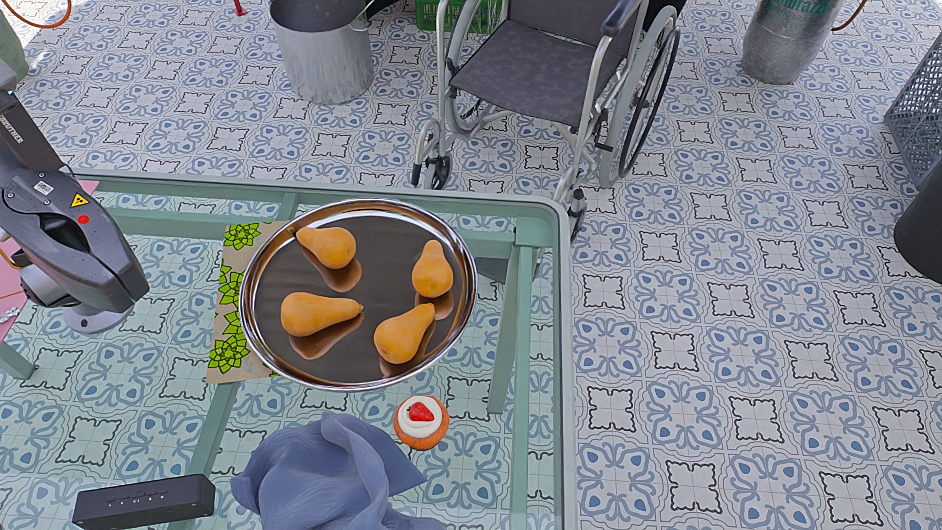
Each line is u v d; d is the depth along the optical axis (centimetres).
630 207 220.1
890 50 280.2
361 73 248.2
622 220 216.4
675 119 249.3
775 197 224.1
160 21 285.9
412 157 233.9
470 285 101.5
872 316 193.8
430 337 97.0
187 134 239.9
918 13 299.1
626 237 211.8
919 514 157.9
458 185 225.5
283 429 84.1
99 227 51.6
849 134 245.4
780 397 176.8
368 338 96.7
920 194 201.3
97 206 52.2
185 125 243.0
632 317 192.4
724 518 156.6
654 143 240.6
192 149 234.9
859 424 172.3
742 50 267.6
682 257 206.9
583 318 191.9
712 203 221.9
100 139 237.5
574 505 82.0
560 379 93.0
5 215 50.2
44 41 275.3
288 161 231.7
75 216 51.4
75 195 52.1
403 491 82.1
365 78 252.0
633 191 224.9
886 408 175.3
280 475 78.3
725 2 302.6
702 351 185.5
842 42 283.4
